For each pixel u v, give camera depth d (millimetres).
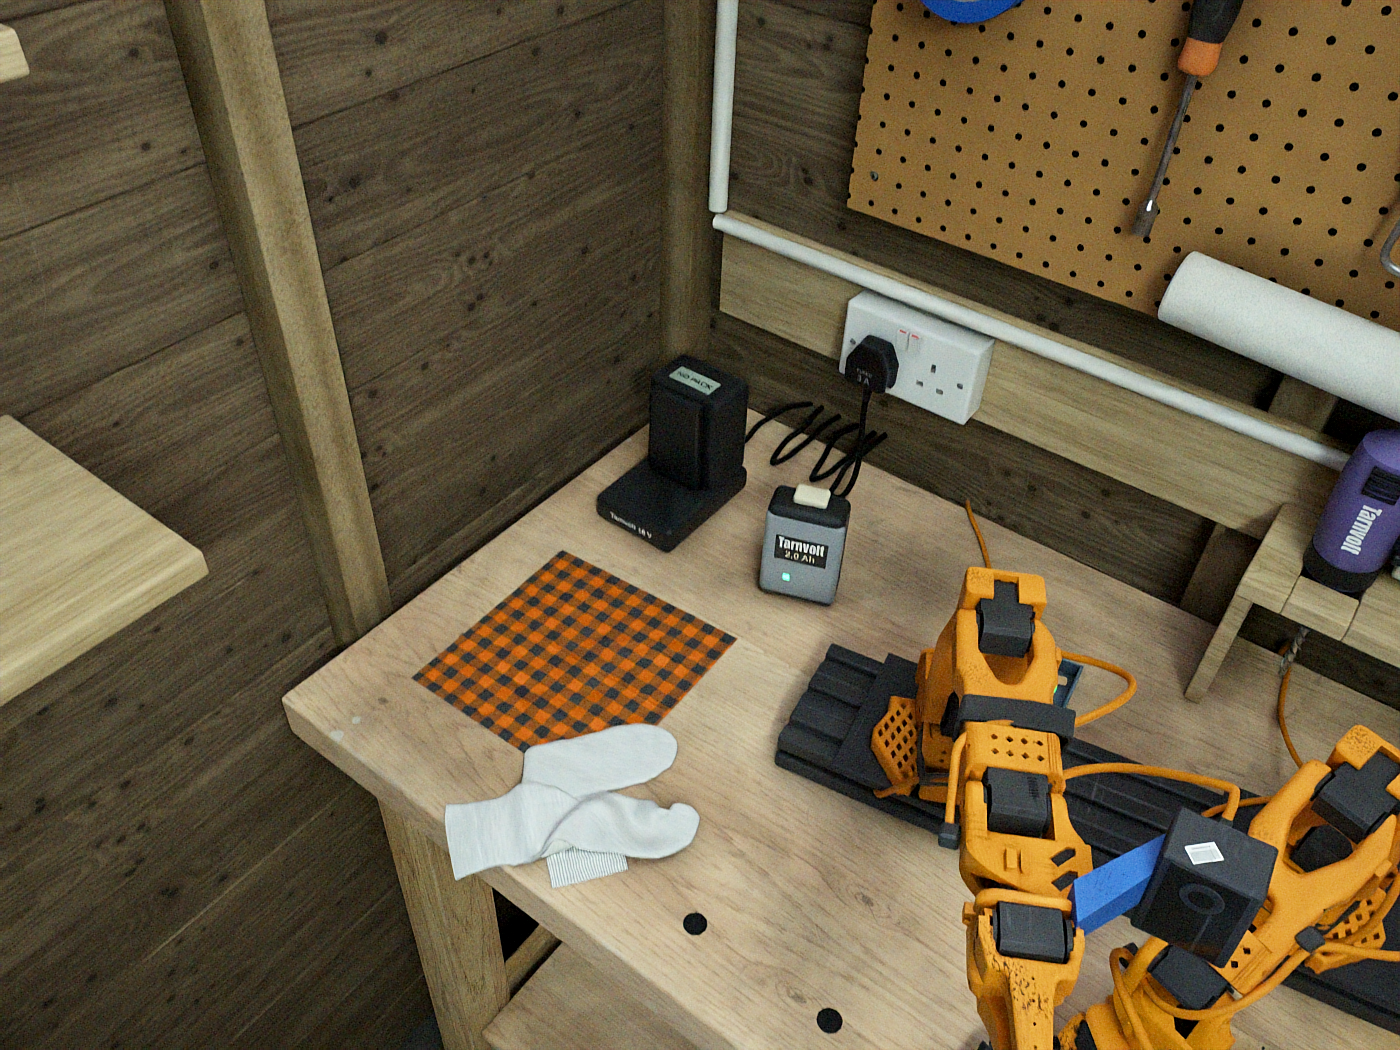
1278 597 904
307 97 843
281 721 1121
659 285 1338
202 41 722
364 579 1061
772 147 1191
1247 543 1048
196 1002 1203
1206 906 528
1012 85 931
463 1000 1339
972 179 997
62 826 951
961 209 1019
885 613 1107
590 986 1467
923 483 1311
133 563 618
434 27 910
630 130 1169
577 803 927
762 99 1167
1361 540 870
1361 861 617
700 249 1292
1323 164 823
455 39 933
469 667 1036
